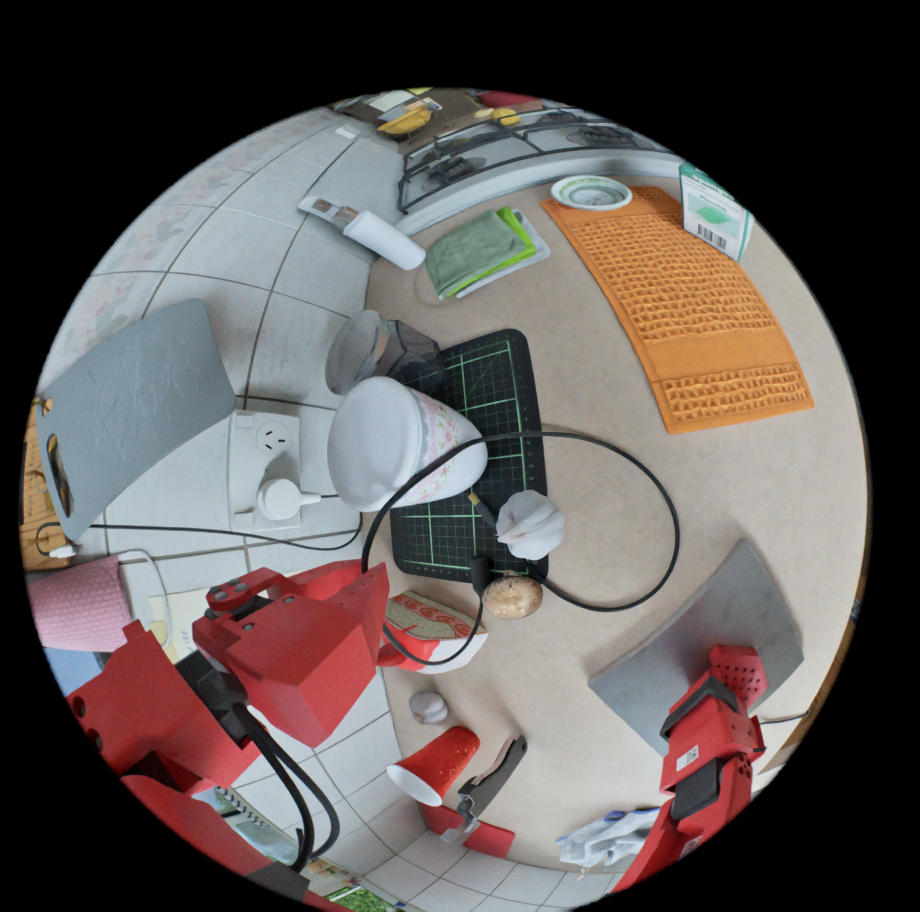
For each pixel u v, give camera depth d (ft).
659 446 0.506
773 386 0.249
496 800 0.810
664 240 0.312
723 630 0.368
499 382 0.730
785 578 0.265
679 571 0.487
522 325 0.673
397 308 0.958
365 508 0.520
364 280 1.060
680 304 0.376
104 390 0.192
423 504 0.919
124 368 0.230
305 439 0.910
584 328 0.571
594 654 0.616
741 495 0.374
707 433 0.422
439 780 0.601
